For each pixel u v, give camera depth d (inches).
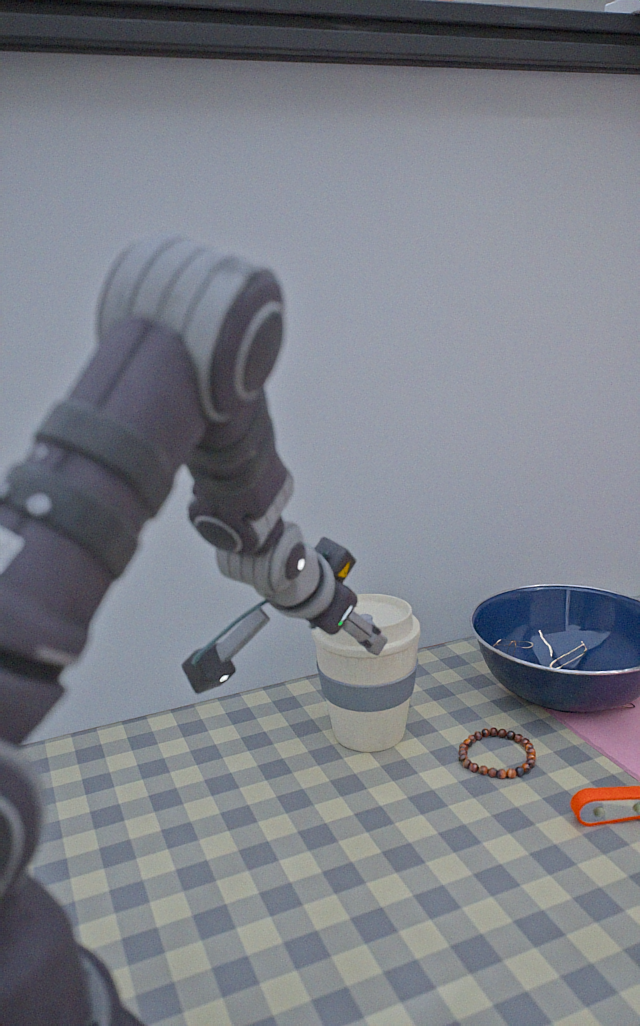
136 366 10.69
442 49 26.02
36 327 25.27
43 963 10.14
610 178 31.55
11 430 25.85
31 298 24.98
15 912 10.16
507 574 35.24
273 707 30.70
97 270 25.47
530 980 18.88
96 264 25.41
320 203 27.53
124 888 22.22
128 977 19.46
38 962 10.08
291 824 24.39
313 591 20.21
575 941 19.87
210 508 16.14
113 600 28.76
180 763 27.58
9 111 23.37
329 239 28.01
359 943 20.10
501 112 29.07
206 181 25.95
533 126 29.70
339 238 28.13
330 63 26.30
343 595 21.37
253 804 25.36
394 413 30.89
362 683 26.31
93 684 29.38
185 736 29.11
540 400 33.28
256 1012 18.40
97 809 25.46
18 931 10.18
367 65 26.83
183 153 25.45
